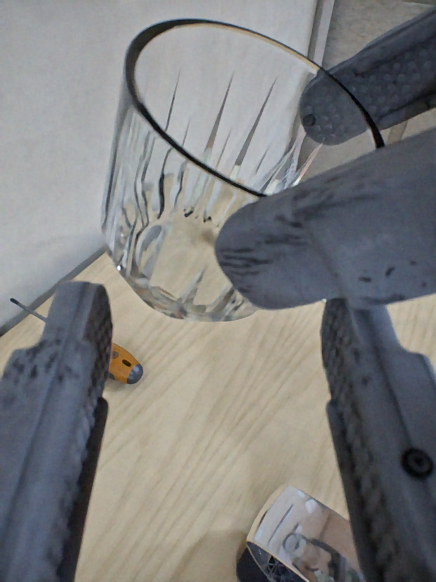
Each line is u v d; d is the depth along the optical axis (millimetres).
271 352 488
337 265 90
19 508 69
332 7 909
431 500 71
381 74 151
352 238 84
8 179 438
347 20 940
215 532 364
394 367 90
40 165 464
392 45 142
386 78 151
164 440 417
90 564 347
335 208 81
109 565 346
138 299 536
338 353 111
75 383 87
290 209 90
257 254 101
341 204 80
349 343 102
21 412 81
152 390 452
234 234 100
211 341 496
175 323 512
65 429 80
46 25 401
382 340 96
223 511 375
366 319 101
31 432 78
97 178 548
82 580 339
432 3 868
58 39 418
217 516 373
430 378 88
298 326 514
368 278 89
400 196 75
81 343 95
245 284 109
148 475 394
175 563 348
